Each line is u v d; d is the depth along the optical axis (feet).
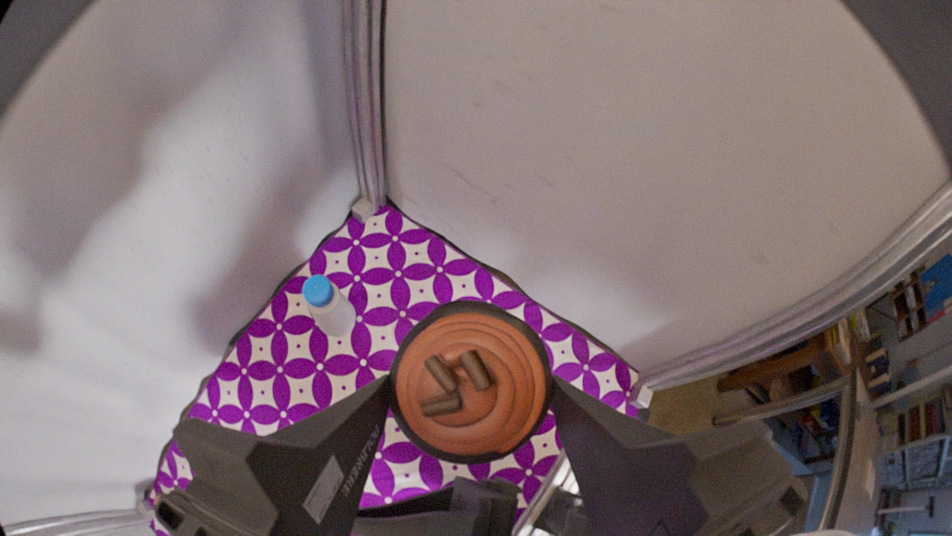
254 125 0.754
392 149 1.389
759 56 0.360
